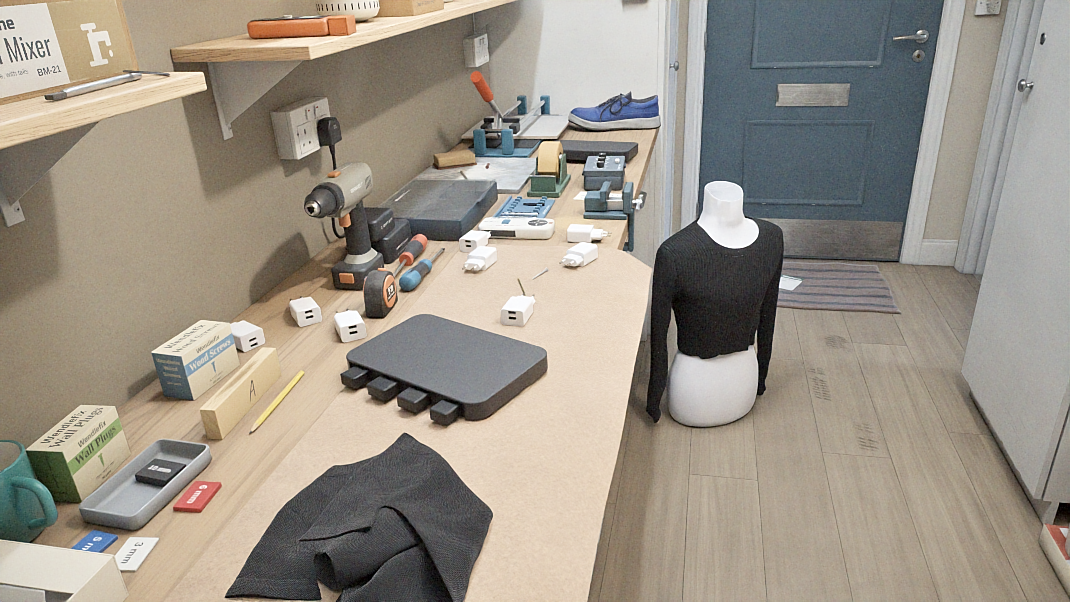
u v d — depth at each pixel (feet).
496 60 8.619
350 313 3.905
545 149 5.996
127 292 3.358
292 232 4.686
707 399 7.596
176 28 3.581
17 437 2.847
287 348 3.780
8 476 2.447
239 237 4.151
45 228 2.922
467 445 2.932
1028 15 9.509
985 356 7.406
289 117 4.371
